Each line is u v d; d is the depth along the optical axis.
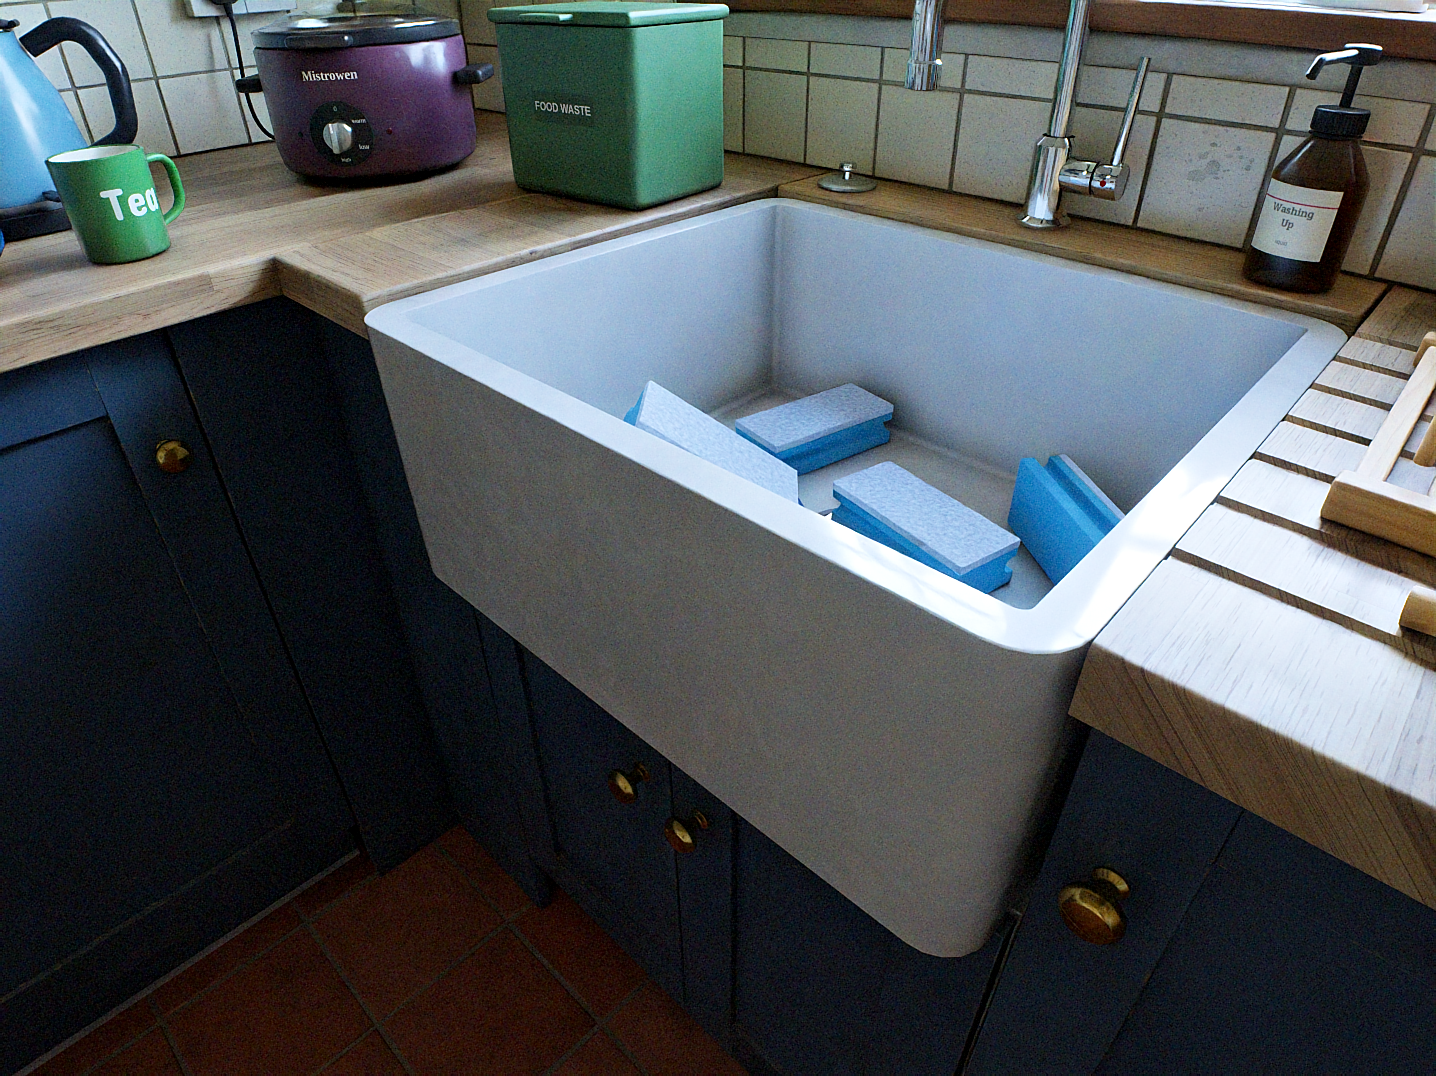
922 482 0.789
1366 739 0.292
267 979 1.134
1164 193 0.793
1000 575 0.723
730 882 0.742
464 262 0.750
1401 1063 0.361
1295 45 0.662
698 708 0.550
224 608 0.925
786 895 0.697
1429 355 0.528
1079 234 0.812
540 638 0.683
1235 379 0.696
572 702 0.838
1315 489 0.429
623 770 0.800
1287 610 0.356
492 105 1.454
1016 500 0.789
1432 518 0.372
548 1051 1.060
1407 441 0.471
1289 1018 0.395
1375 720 0.299
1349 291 0.682
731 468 0.727
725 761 0.556
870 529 0.781
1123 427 0.780
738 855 0.727
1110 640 0.337
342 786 1.151
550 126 0.896
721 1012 0.893
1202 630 0.341
